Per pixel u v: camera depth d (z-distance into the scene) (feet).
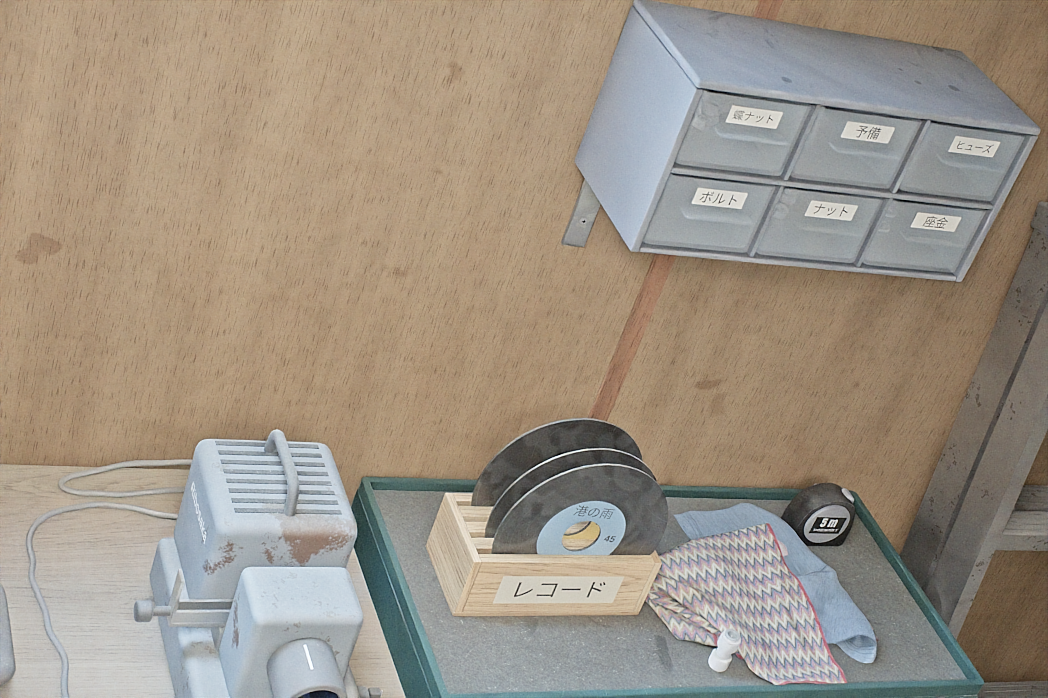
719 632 5.651
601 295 5.742
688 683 5.477
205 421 5.549
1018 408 6.113
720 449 6.379
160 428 5.510
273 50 4.819
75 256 5.027
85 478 5.416
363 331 5.525
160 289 5.188
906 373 6.440
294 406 5.625
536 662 5.343
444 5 4.899
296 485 4.646
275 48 4.817
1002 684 7.135
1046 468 7.051
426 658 5.173
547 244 5.540
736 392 6.222
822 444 6.537
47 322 5.135
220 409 5.538
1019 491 6.157
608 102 5.176
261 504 4.673
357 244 5.310
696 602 5.656
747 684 5.559
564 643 5.452
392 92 5.020
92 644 4.871
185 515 4.879
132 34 4.660
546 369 5.868
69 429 5.401
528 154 5.303
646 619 5.667
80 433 5.424
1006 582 7.451
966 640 7.625
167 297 5.213
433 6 4.890
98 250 5.038
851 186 5.132
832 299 6.086
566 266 5.620
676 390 6.122
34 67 4.631
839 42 5.281
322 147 5.060
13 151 4.762
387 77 4.984
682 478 6.411
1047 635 7.799
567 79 5.180
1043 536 6.307
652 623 5.660
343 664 4.594
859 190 5.134
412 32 4.920
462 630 5.358
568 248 5.577
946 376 6.519
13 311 5.076
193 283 5.211
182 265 5.160
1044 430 6.066
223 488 4.681
